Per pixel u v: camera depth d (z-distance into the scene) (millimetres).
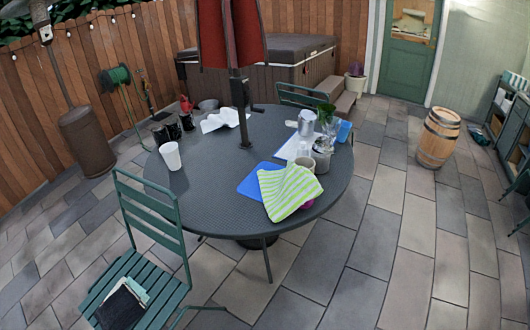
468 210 1392
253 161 994
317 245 1405
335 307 1062
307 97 1317
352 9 2805
